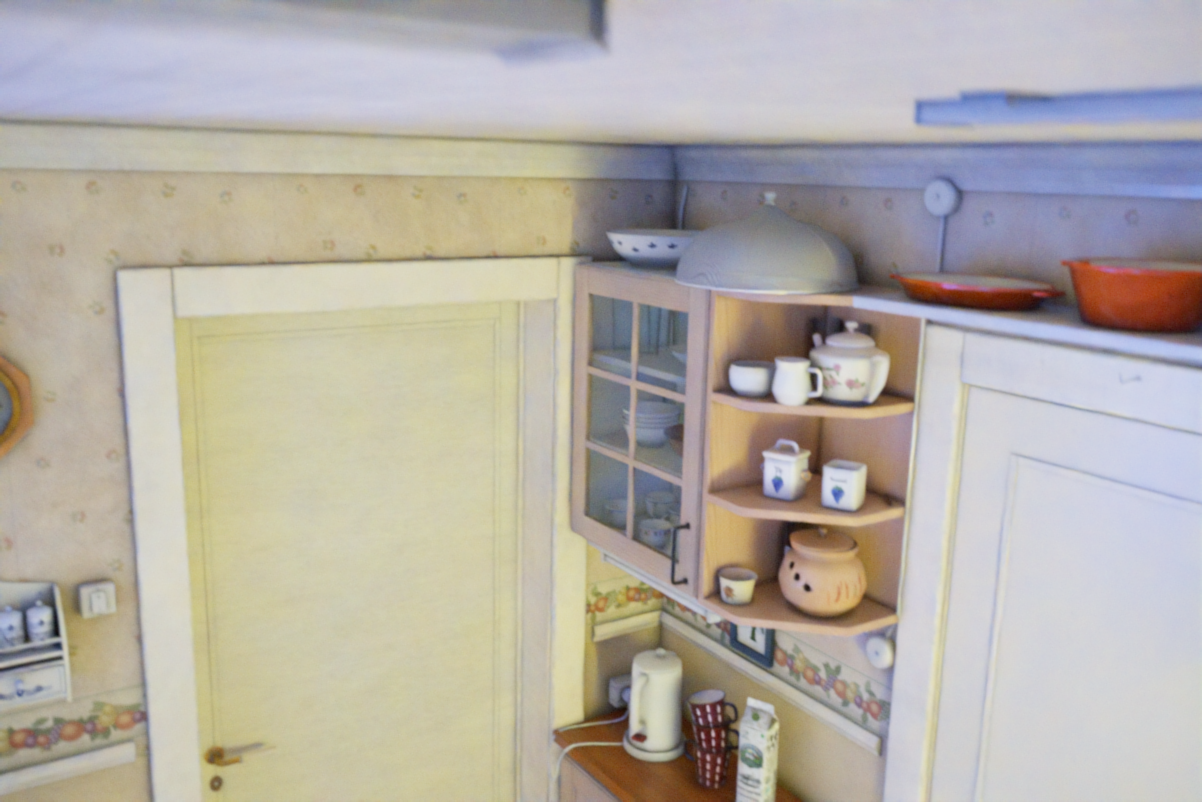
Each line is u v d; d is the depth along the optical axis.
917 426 2.191
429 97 0.996
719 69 0.652
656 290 2.374
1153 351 1.525
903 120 1.212
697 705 2.593
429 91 0.913
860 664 2.420
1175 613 1.799
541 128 1.741
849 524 2.159
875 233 2.263
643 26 0.463
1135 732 1.880
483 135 2.236
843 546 2.225
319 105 1.186
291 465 2.549
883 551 2.315
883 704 2.372
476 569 2.885
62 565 2.160
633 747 2.769
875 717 2.396
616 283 2.502
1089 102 0.761
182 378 2.372
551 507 2.785
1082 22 0.421
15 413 2.022
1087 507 1.916
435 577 2.820
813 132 1.636
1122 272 1.569
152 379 2.168
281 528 2.565
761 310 2.279
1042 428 1.977
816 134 1.719
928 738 2.258
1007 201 1.990
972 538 2.132
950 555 2.179
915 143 2.069
